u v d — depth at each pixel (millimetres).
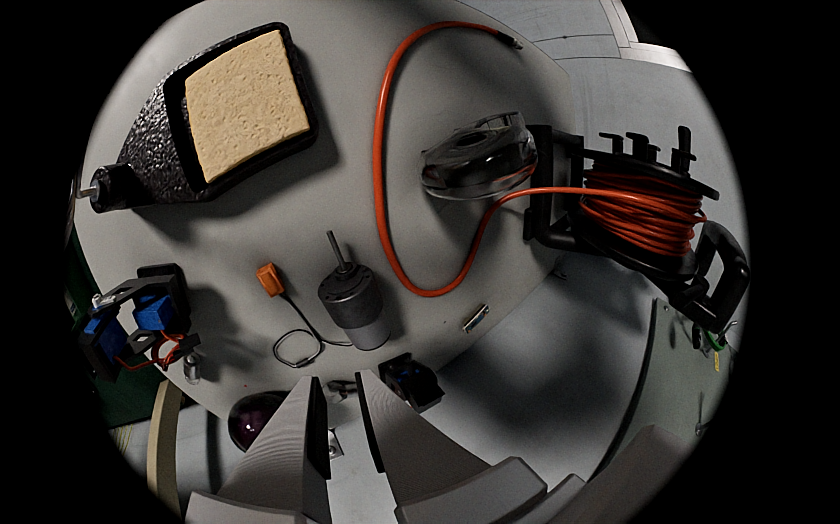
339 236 129
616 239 153
